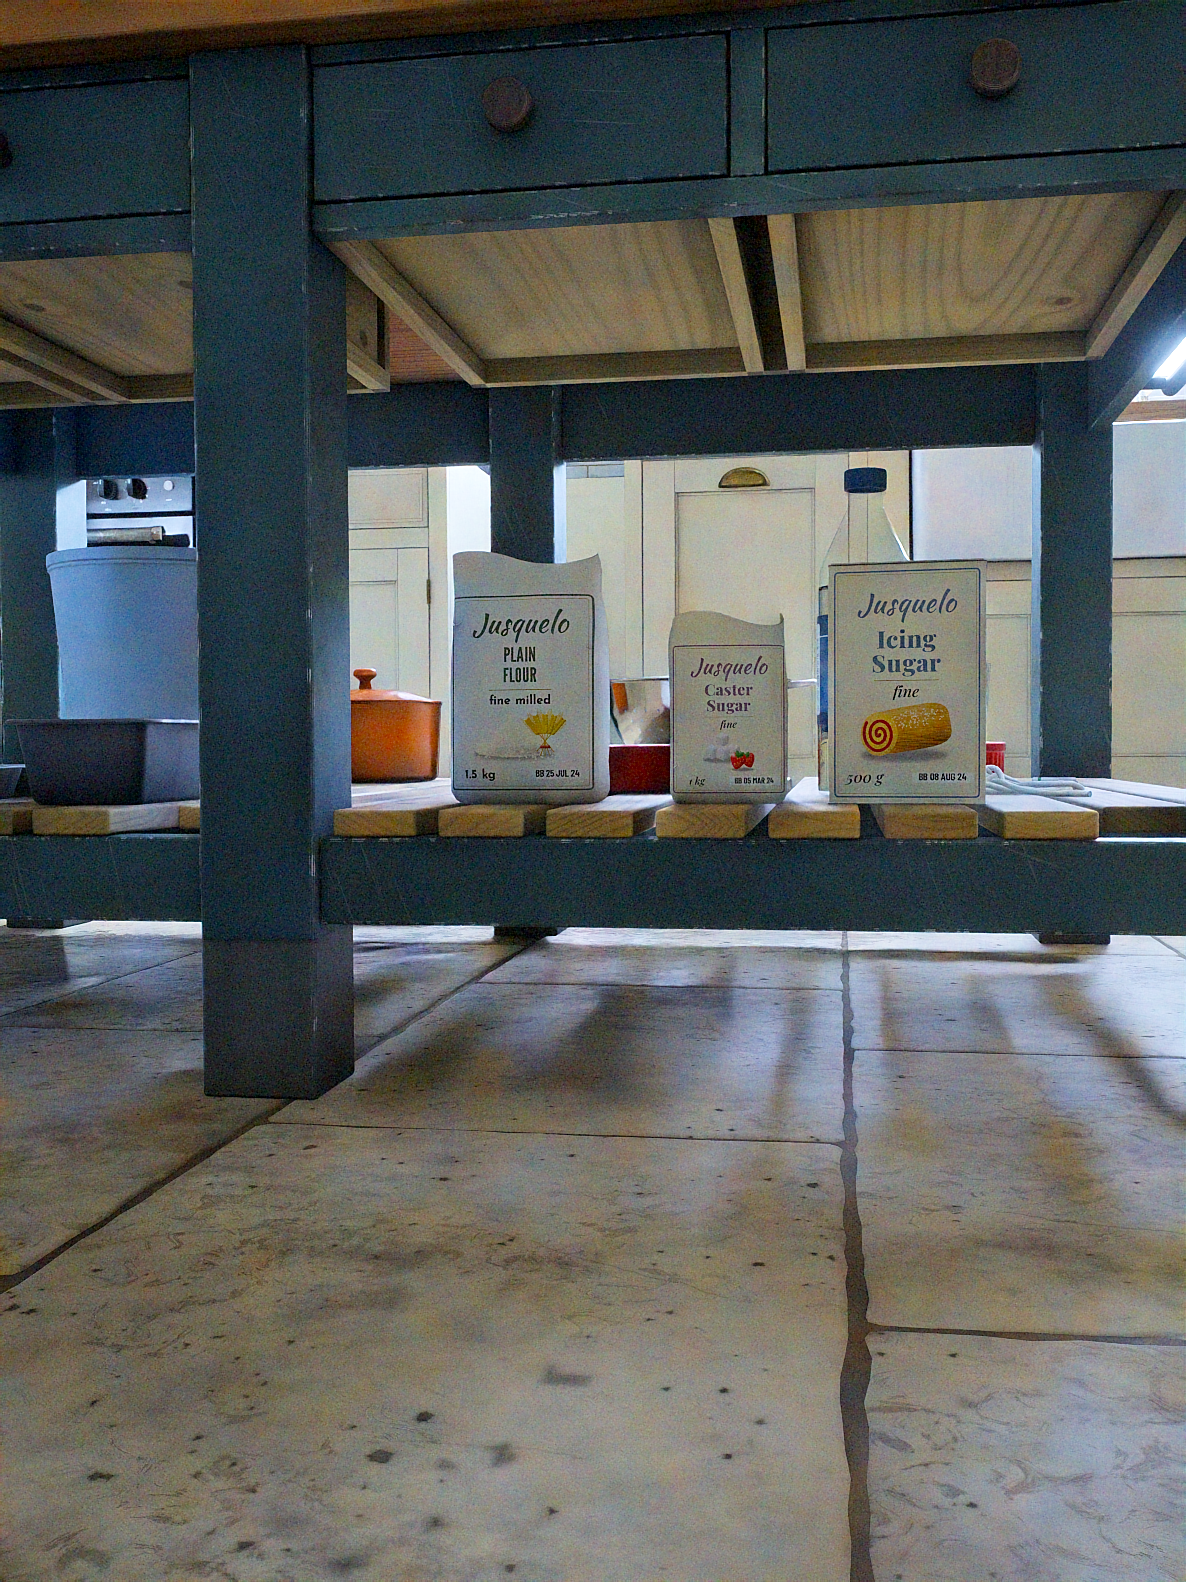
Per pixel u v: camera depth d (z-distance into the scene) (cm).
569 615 117.1
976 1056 125.4
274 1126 103.5
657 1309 69.6
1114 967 174.3
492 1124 103.9
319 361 111.3
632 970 173.8
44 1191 88.7
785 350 143.4
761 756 116.0
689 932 208.5
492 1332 67.0
